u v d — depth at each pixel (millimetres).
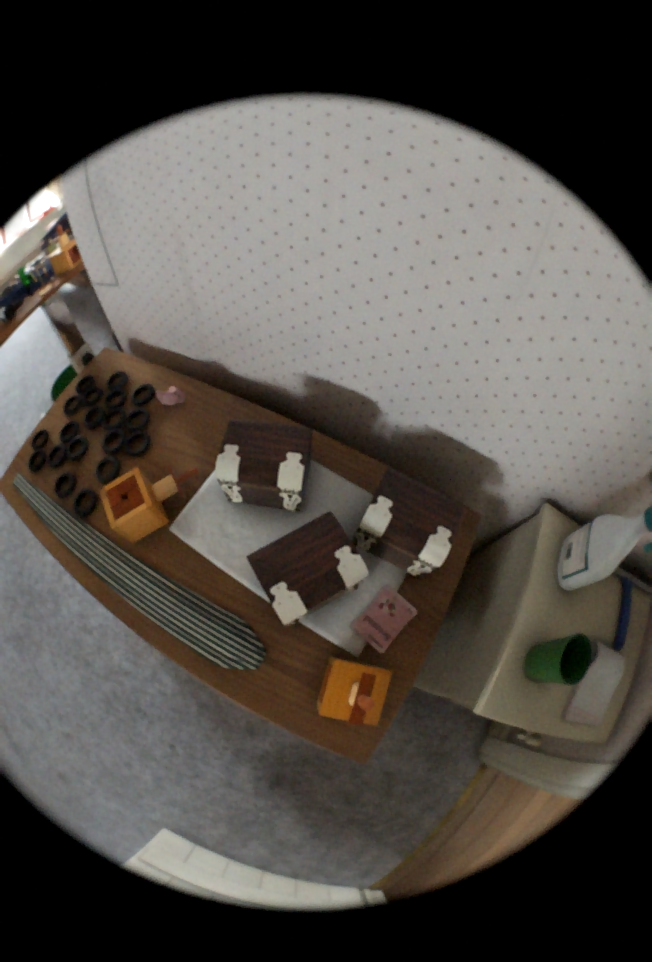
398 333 435
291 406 734
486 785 747
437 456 621
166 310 626
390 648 497
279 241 379
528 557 514
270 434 513
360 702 331
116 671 915
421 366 465
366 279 381
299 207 315
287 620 422
